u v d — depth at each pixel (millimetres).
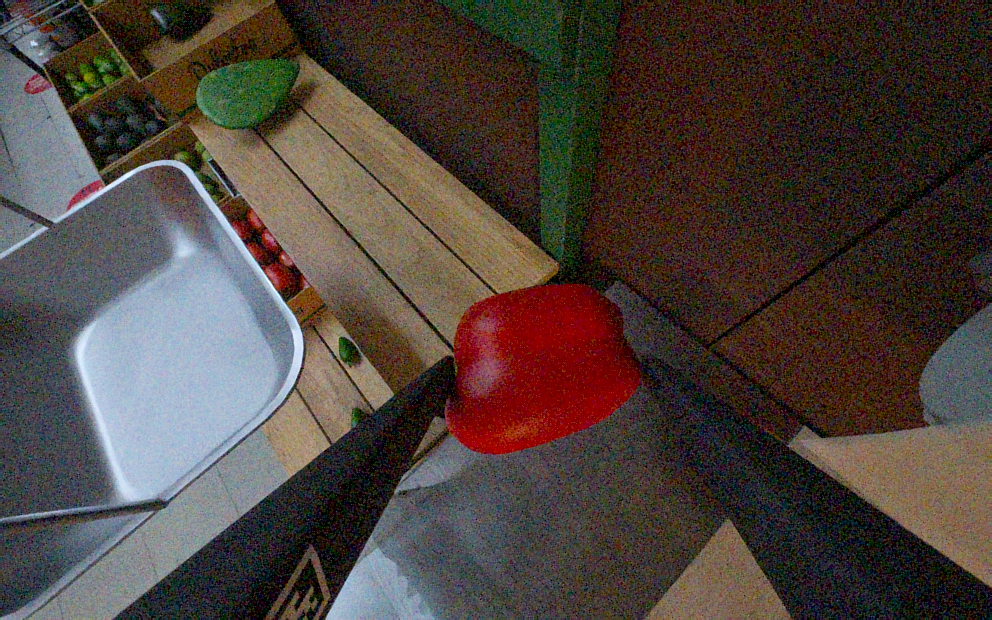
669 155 287
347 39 639
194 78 652
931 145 170
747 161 242
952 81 153
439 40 423
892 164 186
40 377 350
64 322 381
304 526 64
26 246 352
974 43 142
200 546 1204
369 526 82
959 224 182
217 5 840
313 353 735
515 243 494
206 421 333
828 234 234
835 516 60
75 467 314
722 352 414
